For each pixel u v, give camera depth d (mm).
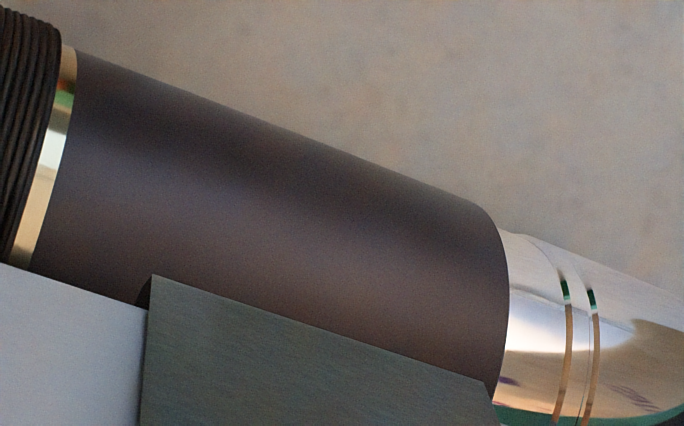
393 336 103
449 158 135
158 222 95
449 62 132
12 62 92
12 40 94
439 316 105
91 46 121
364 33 129
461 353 105
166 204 95
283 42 126
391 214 106
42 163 91
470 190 137
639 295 121
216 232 97
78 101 95
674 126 142
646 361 116
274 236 99
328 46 128
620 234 144
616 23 136
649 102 140
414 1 129
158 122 98
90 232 92
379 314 102
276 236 99
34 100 91
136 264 94
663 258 146
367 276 102
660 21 137
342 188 105
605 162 141
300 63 128
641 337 117
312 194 103
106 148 94
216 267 96
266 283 98
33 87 92
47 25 101
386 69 130
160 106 100
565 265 118
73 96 95
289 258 99
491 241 112
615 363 114
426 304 104
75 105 95
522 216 140
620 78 138
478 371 106
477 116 135
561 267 117
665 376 116
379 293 102
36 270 91
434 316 104
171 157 97
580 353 112
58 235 91
